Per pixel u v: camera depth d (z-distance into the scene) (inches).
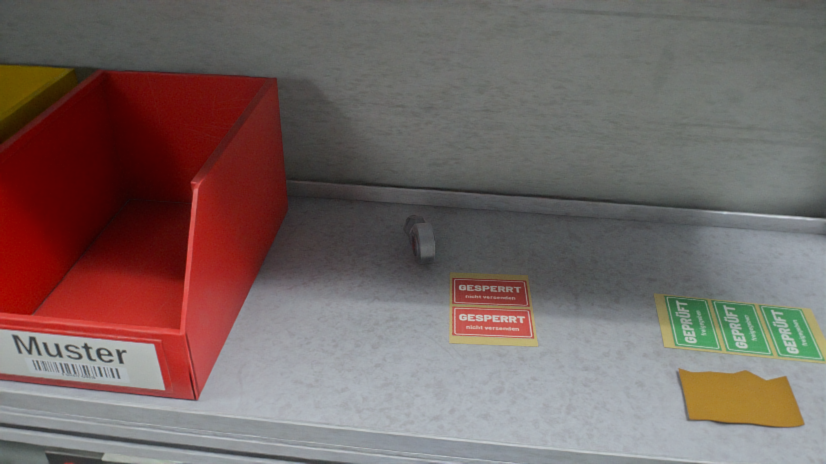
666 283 22.00
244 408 17.53
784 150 23.77
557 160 24.96
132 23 23.99
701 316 20.65
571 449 15.88
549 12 22.25
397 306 20.90
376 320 20.37
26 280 19.73
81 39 24.51
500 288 21.63
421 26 22.96
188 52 24.34
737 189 24.75
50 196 20.61
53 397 16.94
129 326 16.63
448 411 17.56
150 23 23.93
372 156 25.71
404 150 25.43
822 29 21.52
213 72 24.64
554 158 24.93
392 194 25.54
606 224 24.77
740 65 22.43
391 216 24.99
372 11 22.88
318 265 22.53
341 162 25.98
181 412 16.67
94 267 21.98
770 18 21.60
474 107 24.25
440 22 22.82
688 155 24.28
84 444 17.78
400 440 16.30
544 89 23.62
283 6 23.11
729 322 20.44
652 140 24.15
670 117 23.63
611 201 25.58
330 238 23.80
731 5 21.49
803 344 19.68
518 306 20.94
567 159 24.89
